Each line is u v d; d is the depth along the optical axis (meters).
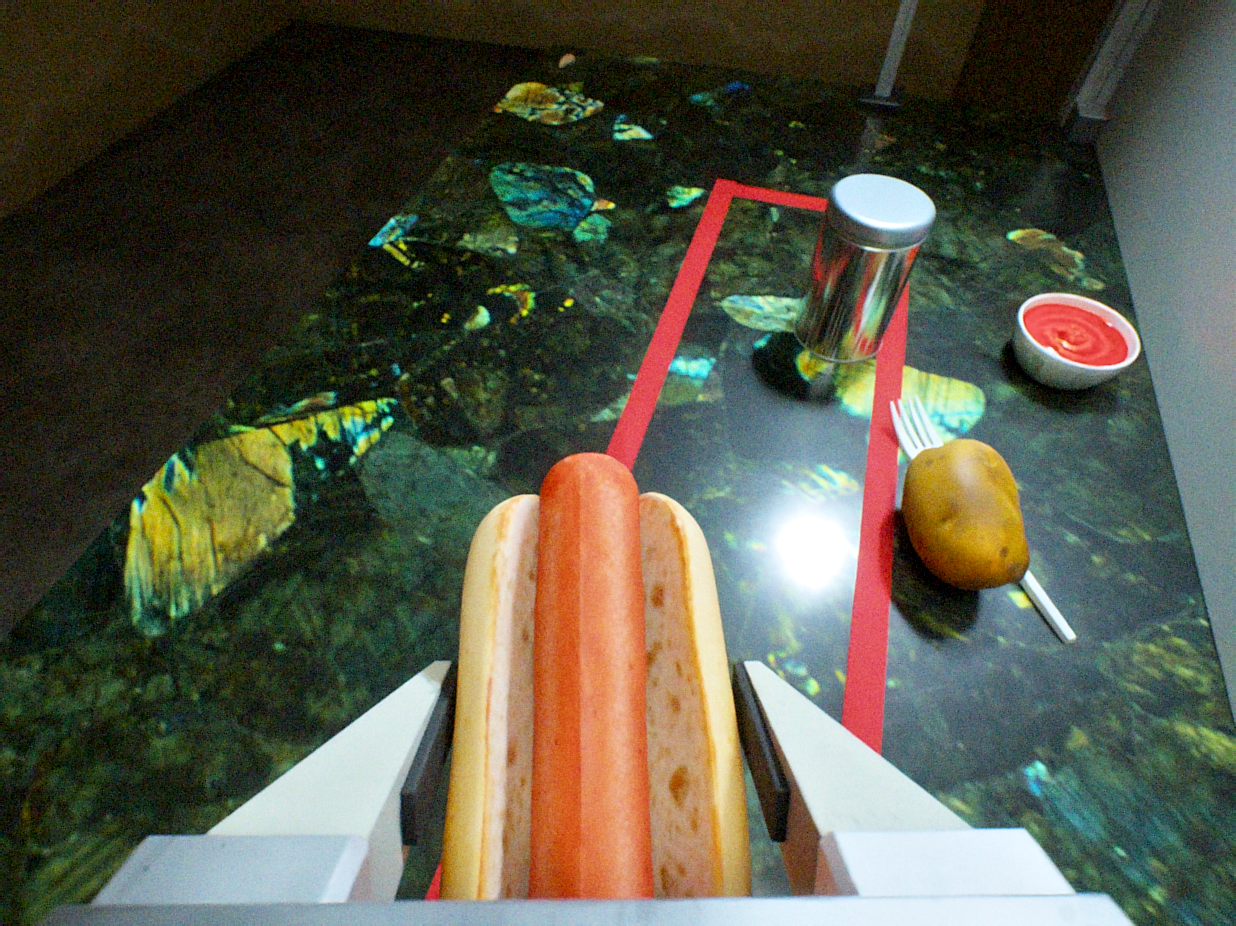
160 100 2.376
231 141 2.267
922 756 0.414
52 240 1.915
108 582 0.483
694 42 2.568
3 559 1.284
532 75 0.997
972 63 2.259
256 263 1.856
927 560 0.464
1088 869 0.378
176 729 0.421
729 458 0.556
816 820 0.082
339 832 0.078
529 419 0.581
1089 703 0.434
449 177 0.821
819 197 0.799
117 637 0.457
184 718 0.425
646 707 0.120
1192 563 0.498
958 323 0.662
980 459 0.458
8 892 0.367
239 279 1.812
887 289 0.561
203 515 0.518
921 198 0.544
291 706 0.430
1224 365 0.521
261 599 0.475
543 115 0.920
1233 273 0.538
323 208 2.024
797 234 0.752
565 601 0.109
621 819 0.097
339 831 0.079
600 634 0.106
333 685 0.438
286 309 1.738
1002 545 0.428
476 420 0.580
